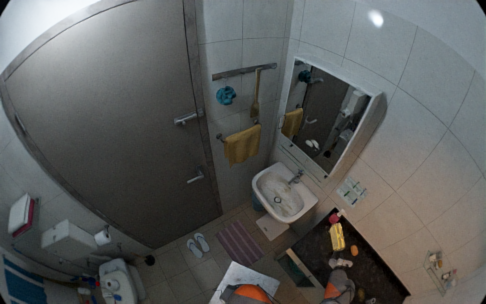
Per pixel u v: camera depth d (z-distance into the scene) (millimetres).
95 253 1023
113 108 570
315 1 585
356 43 555
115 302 807
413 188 549
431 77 323
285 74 1040
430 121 396
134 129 696
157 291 1278
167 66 609
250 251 1670
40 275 481
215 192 1495
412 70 390
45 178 462
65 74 341
